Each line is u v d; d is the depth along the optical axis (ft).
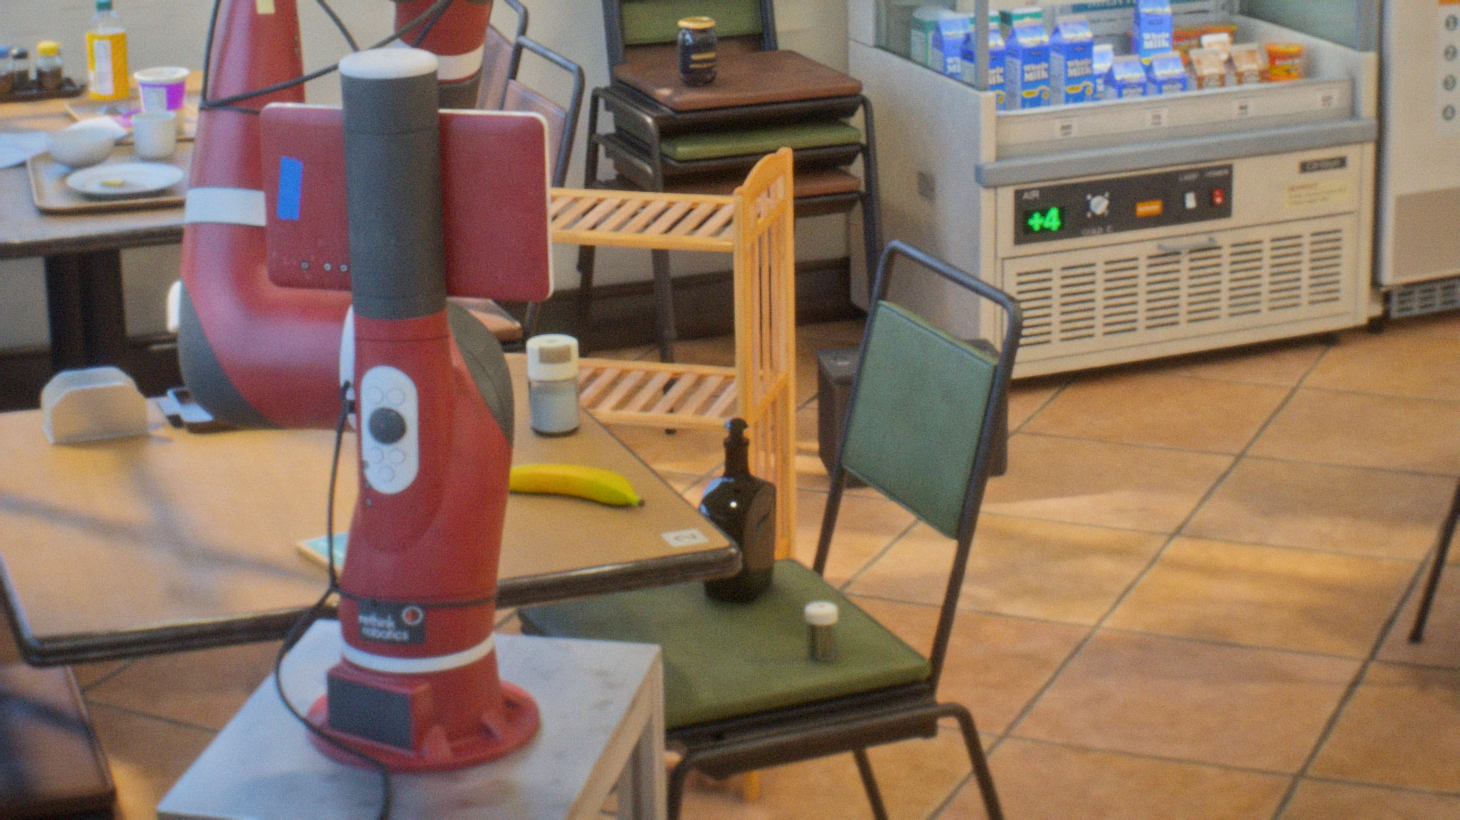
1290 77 19.627
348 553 7.970
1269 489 16.741
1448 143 19.479
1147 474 17.099
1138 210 18.645
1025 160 18.287
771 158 12.764
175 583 9.265
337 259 7.989
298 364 8.078
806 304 20.440
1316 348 19.537
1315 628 14.577
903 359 11.296
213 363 8.155
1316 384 18.729
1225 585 15.247
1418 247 19.522
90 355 15.153
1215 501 16.576
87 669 14.317
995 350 17.286
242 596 9.155
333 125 7.924
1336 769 12.851
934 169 18.888
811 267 20.420
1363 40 19.198
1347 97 19.274
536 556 9.517
